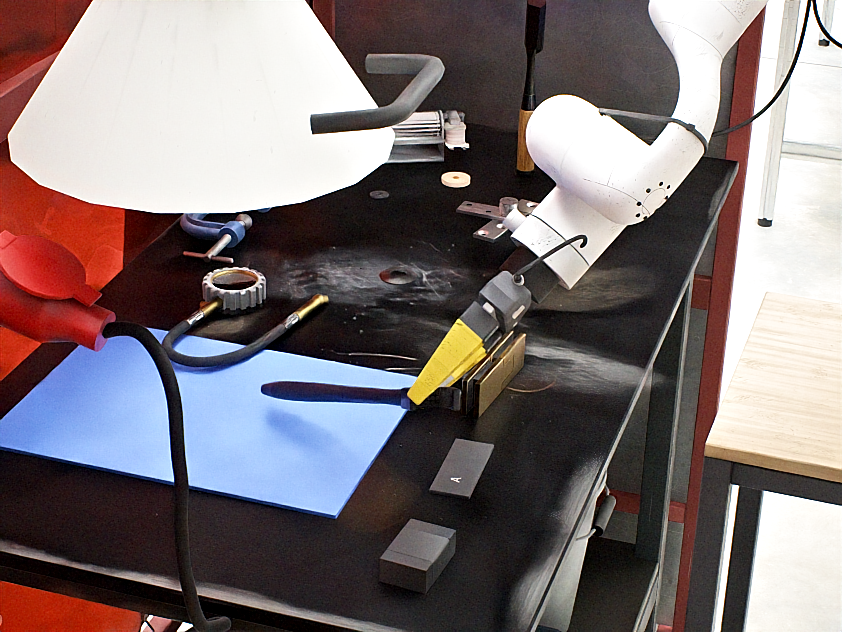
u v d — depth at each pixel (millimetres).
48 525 1692
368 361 1988
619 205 1612
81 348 1987
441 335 2046
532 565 1656
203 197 1309
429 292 2141
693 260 2237
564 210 1698
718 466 1882
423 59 1420
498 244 2264
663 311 2113
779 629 2980
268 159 1324
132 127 1318
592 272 2200
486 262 2217
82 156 1330
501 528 1708
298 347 2012
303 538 1684
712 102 1620
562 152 1639
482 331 1656
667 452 2670
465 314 1659
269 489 1748
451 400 1705
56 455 1792
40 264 1424
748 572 2337
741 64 2502
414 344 2025
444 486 1762
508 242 2269
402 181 2431
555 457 1822
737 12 1628
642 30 2540
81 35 1367
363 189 2404
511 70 2627
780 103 4257
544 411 1902
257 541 1678
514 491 1765
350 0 2658
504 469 1800
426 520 1716
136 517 1708
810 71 5395
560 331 2062
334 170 1353
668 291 2160
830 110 5110
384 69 1439
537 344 2033
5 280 1420
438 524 1711
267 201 1320
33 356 1978
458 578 1635
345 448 1818
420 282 2163
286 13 1359
